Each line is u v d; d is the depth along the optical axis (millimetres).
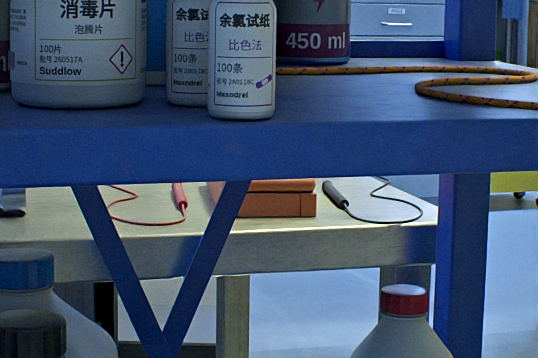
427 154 725
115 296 1322
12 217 1209
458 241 1168
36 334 775
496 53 10252
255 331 3768
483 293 1184
